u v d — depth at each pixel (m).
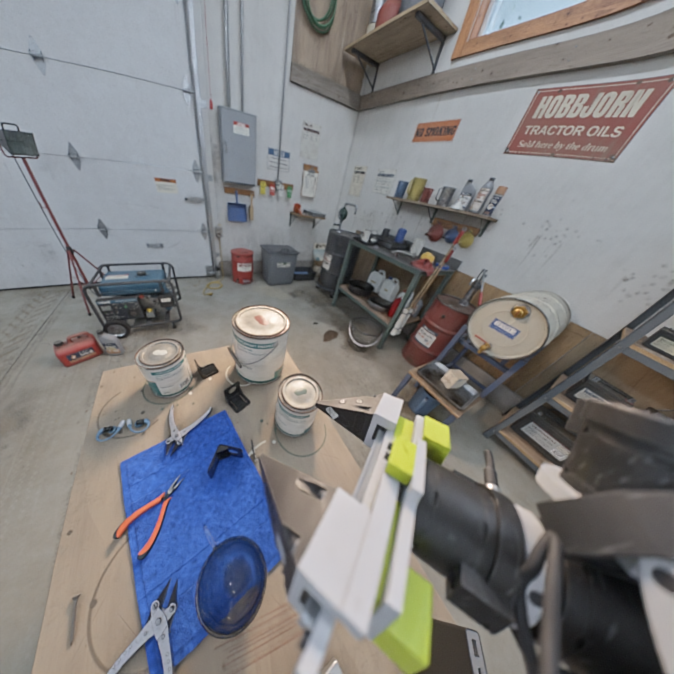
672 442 0.063
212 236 2.397
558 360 1.268
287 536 0.093
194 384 0.555
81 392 1.195
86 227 1.869
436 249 1.872
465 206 1.533
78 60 1.267
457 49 1.361
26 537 0.700
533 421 1.205
